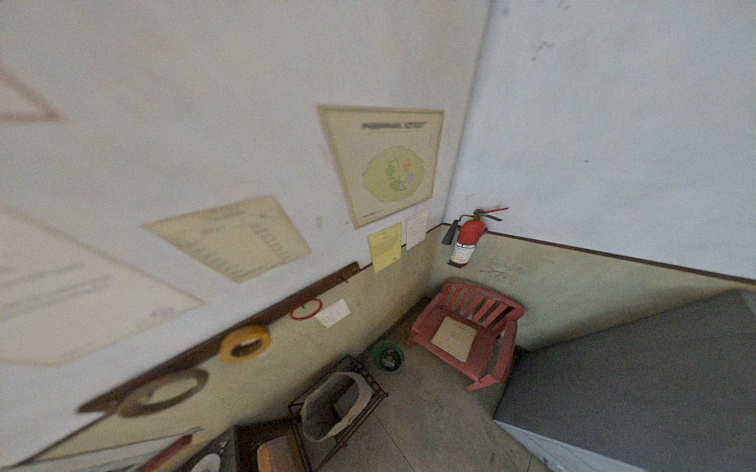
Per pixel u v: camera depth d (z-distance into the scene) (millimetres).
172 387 408
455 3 369
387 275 881
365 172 447
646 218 478
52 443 309
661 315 564
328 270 557
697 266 469
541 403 751
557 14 385
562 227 621
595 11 356
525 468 834
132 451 427
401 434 987
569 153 500
